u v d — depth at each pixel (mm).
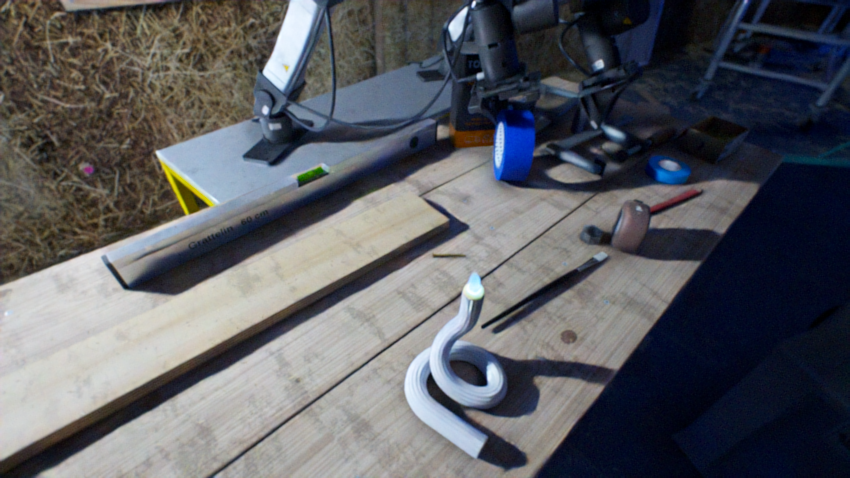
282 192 618
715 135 844
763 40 4621
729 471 1085
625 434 1160
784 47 4353
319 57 1863
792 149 2573
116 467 360
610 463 1099
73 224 1512
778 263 1743
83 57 1303
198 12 1460
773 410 876
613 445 1135
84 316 481
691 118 2883
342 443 384
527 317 507
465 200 690
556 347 475
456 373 445
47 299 498
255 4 1510
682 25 3963
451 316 504
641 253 606
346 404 413
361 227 599
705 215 687
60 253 1508
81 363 416
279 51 708
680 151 860
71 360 418
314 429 392
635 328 500
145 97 1469
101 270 538
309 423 397
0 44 1139
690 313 1512
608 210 686
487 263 577
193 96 1556
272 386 424
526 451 384
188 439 380
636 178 769
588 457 1108
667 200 706
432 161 785
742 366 1346
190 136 1543
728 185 763
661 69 3699
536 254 596
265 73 738
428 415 388
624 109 1019
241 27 1570
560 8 2958
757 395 902
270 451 375
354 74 1986
